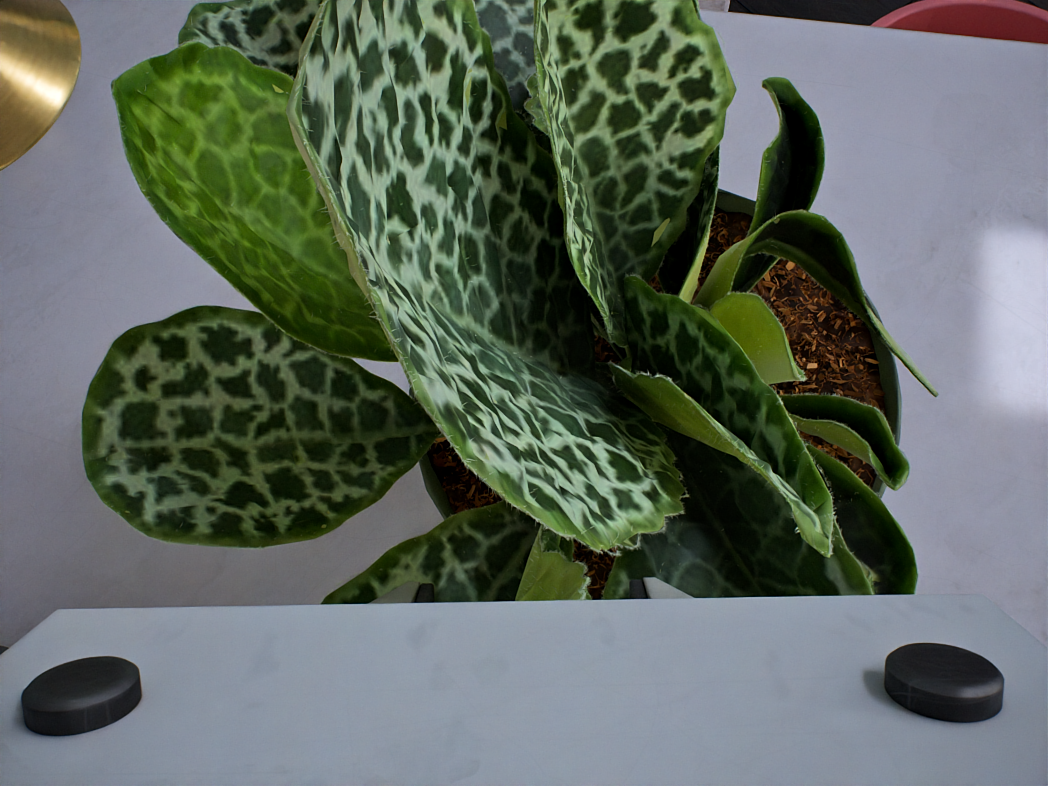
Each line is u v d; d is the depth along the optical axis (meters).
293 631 0.060
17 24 0.376
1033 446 0.290
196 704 0.051
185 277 0.344
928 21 1.005
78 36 0.394
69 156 0.371
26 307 0.346
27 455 0.323
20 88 0.371
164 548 0.305
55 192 0.365
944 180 0.329
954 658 0.051
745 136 0.344
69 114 0.380
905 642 0.056
